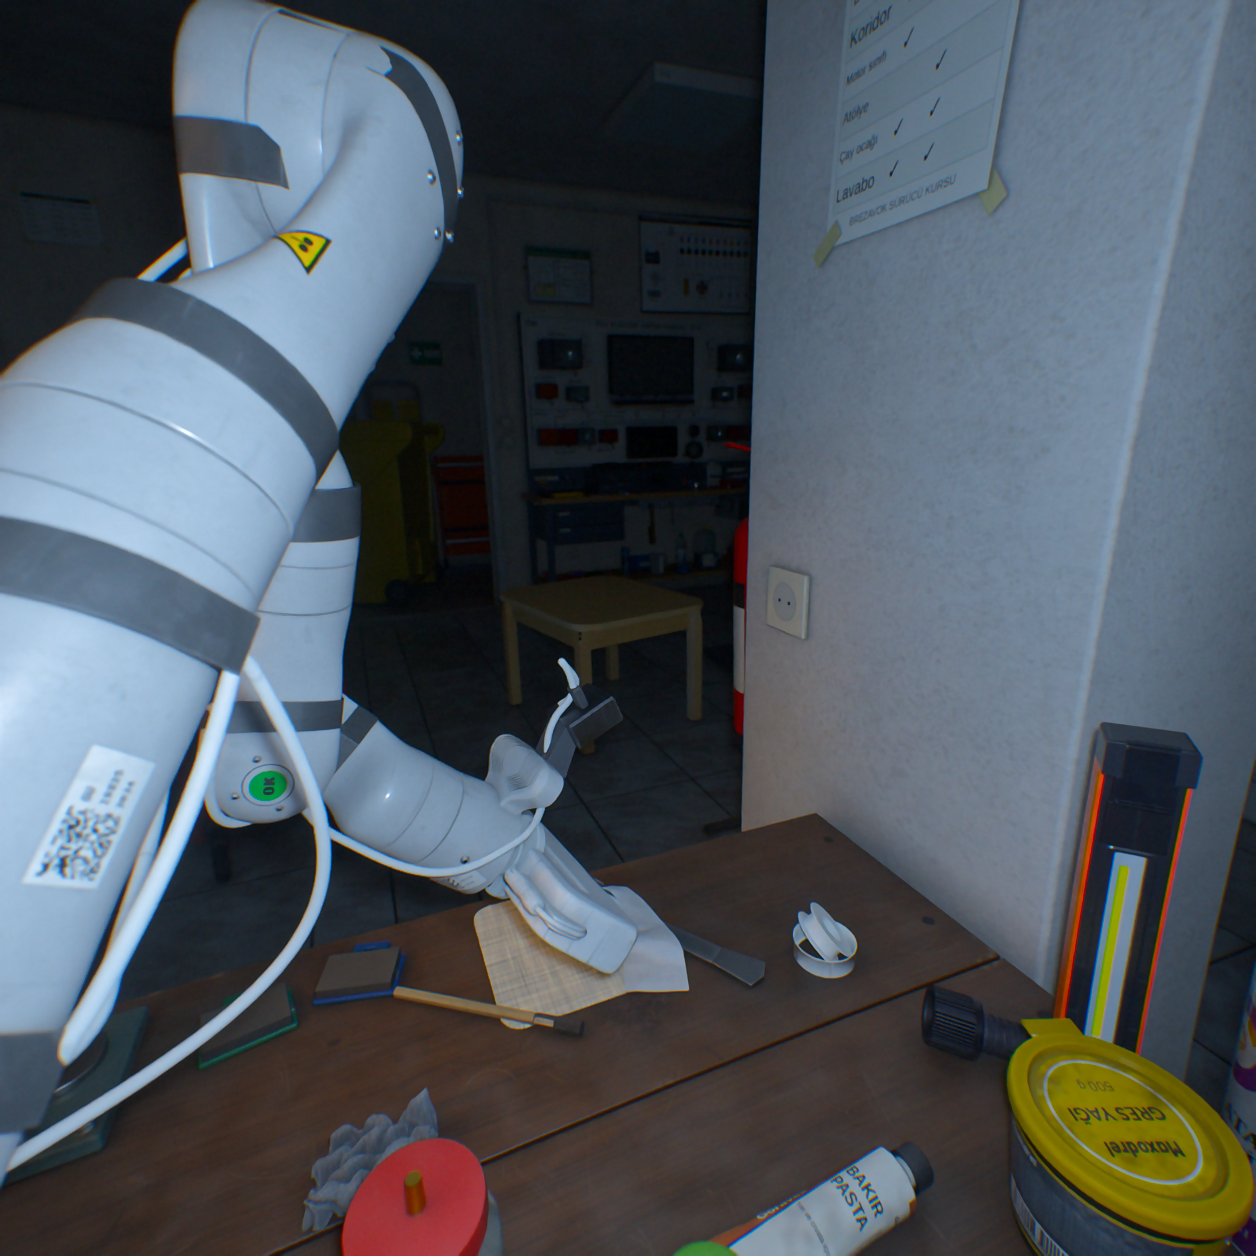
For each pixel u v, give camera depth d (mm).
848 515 778
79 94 3279
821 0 730
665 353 4789
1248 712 646
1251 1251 410
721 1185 447
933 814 717
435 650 3941
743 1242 402
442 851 457
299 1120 496
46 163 3472
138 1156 478
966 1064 528
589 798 2289
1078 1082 416
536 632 4261
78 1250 429
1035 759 600
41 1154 470
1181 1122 395
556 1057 537
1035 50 534
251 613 228
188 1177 464
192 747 2755
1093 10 496
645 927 616
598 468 4647
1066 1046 437
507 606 2963
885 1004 580
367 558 4940
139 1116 505
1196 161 456
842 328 752
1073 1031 446
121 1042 549
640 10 2652
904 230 661
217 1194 453
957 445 632
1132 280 488
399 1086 518
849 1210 406
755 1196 441
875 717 778
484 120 3496
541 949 643
